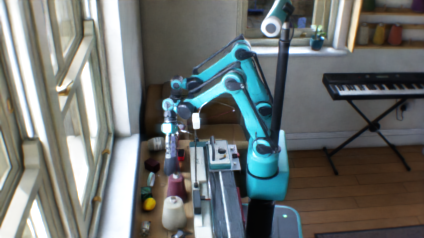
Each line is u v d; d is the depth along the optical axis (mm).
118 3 1948
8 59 1013
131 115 2386
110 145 2163
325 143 3833
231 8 3120
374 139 3857
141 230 2026
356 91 3213
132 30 2546
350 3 3165
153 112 2865
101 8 1939
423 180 3505
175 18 3127
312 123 3728
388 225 3076
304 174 3566
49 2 1459
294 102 3598
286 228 2731
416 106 3723
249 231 2667
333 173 3579
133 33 2601
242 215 2080
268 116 2417
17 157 1106
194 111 2204
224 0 3083
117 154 2194
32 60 1027
